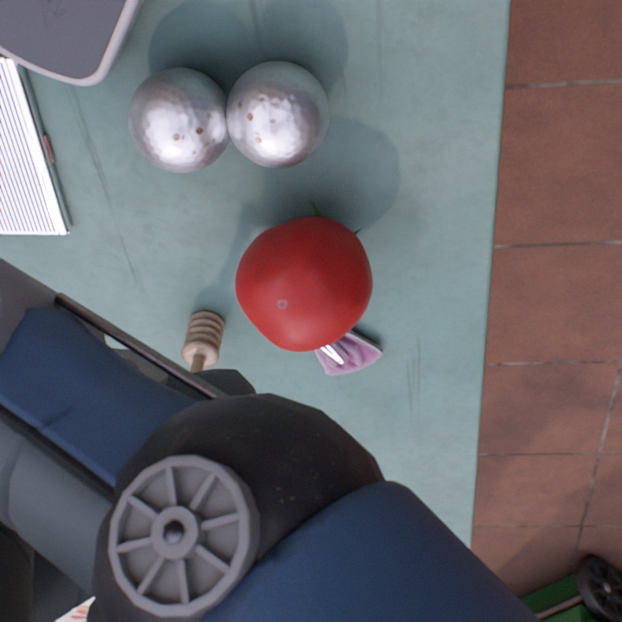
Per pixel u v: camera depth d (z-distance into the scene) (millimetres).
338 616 77
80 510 94
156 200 385
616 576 2015
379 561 82
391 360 456
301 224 351
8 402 103
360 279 349
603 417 1642
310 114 309
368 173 368
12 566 118
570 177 1242
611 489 1818
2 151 362
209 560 81
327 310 340
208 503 85
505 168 1237
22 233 396
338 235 350
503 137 1199
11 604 111
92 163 372
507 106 1163
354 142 357
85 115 354
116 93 346
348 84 338
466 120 347
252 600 79
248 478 87
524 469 1782
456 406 482
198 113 311
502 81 334
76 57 311
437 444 509
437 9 313
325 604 78
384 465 528
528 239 1331
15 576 117
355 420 496
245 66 334
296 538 83
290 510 86
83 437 100
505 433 1696
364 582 80
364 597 79
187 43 328
